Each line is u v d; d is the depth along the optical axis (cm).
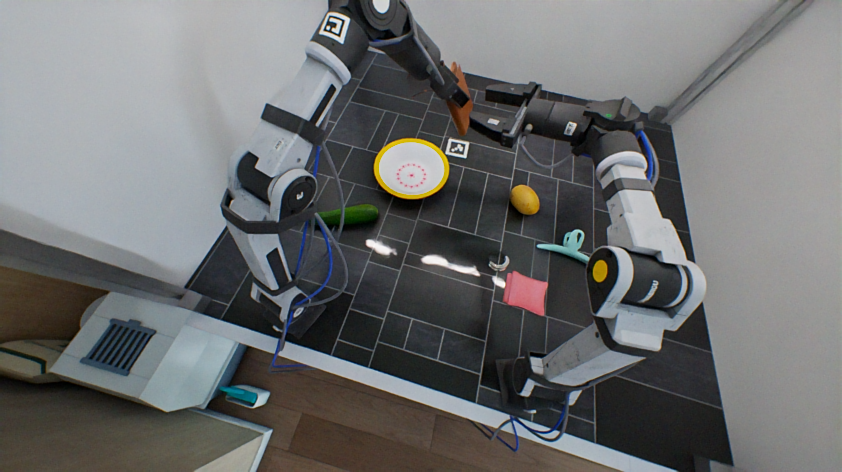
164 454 75.1
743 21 74.4
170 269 61.8
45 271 39.1
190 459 76.1
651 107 99.6
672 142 95.6
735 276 65.2
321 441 111.0
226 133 66.3
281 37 75.2
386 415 115.8
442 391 59.4
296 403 116.2
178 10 49.8
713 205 75.3
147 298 54.4
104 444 72.3
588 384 44.8
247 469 100.4
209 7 54.8
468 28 93.8
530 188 77.6
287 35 77.2
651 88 94.2
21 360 89.8
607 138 40.2
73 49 38.7
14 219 37.7
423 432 113.9
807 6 66.6
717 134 80.1
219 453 83.5
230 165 34.6
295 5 77.1
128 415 91.4
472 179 84.8
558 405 59.3
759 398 55.1
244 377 119.5
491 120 48.2
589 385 44.9
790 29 68.8
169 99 52.2
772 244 59.9
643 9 77.6
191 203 62.4
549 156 90.3
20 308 100.1
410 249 73.6
